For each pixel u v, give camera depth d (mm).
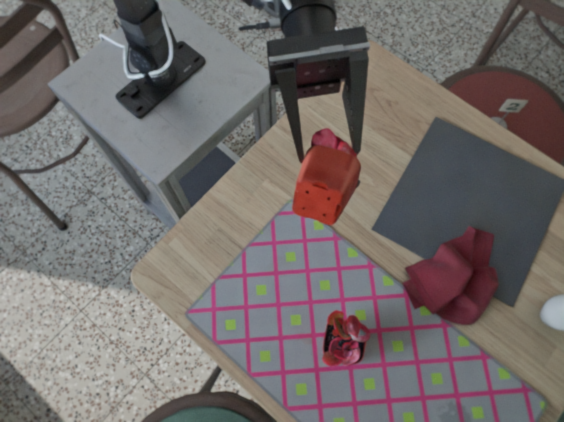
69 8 1942
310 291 793
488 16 1924
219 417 981
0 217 1630
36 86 1271
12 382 1446
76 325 1504
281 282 798
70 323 1506
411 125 906
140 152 899
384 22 1915
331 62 458
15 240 1601
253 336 768
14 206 1644
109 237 1604
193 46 984
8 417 1412
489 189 855
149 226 1618
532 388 743
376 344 763
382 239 828
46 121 1760
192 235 831
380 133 900
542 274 806
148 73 870
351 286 796
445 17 1923
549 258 815
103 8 1942
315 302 787
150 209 1493
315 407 731
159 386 1441
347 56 452
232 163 1421
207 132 914
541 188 856
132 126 919
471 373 748
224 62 970
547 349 763
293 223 835
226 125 932
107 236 1605
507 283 796
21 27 999
